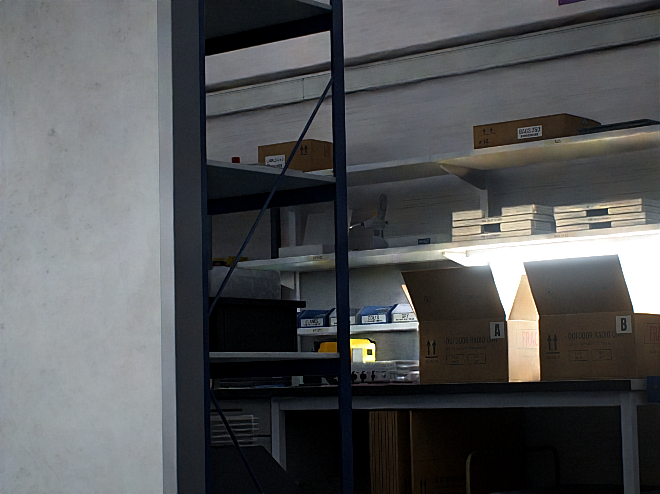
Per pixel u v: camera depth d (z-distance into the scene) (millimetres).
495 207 6725
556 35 6520
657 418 6188
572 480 6413
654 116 6270
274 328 3539
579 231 5944
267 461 3464
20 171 3445
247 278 3525
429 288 5905
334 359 3611
